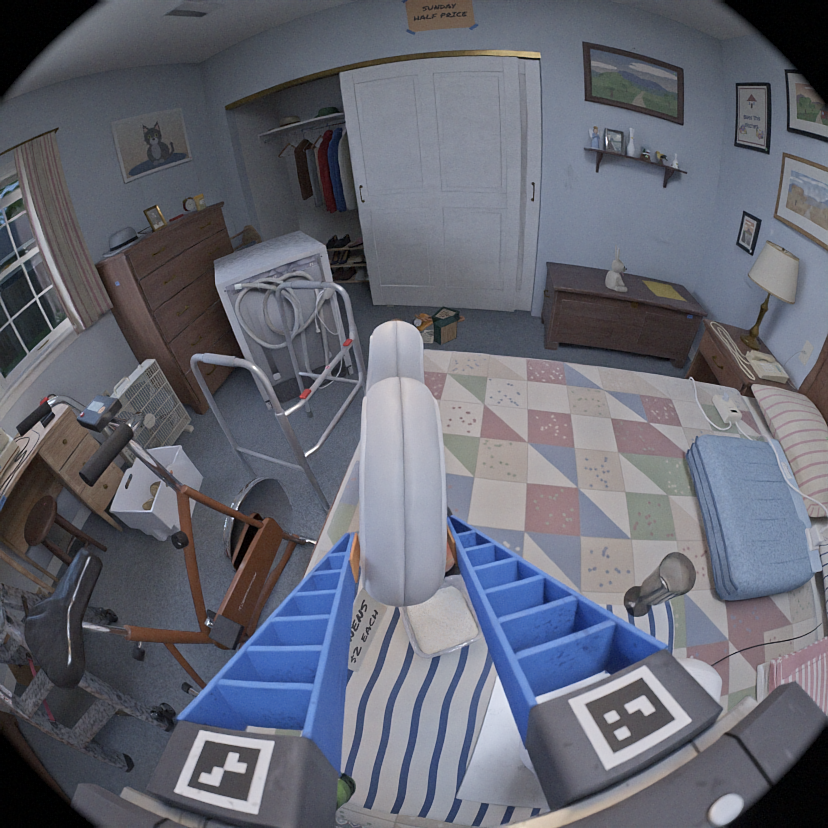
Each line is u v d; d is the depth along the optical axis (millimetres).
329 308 1885
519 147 1760
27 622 313
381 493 126
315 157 2315
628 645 59
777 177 772
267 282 1604
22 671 559
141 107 1197
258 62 1467
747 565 450
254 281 1552
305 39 1335
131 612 1125
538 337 2408
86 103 777
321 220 3201
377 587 134
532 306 2584
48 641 303
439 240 2399
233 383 2335
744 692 321
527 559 683
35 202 791
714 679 174
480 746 409
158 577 1278
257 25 1126
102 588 1192
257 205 2564
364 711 481
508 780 349
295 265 1632
